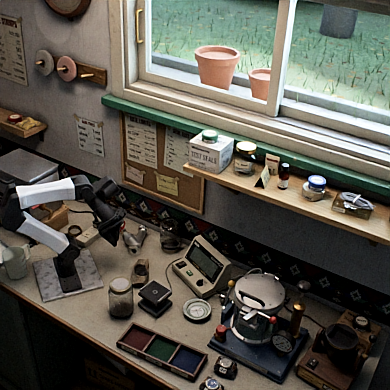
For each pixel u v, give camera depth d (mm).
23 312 1793
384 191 1384
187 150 1765
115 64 1772
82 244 1944
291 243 1710
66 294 1715
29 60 2038
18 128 2074
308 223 1633
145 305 1678
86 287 1750
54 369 2077
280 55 1484
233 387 1437
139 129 1851
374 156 1409
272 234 1738
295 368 1504
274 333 1474
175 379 1452
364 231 1321
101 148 2029
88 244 1957
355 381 1469
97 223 1987
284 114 1602
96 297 1724
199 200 1846
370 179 1410
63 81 1981
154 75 1784
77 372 2248
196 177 1803
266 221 1727
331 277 1679
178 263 1826
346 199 1387
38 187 1569
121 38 1704
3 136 2393
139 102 1791
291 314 1697
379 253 1533
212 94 1683
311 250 1675
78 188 1606
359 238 1550
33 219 1623
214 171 1540
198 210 1868
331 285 1694
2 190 1925
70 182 1612
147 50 1764
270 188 1485
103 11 1709
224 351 1532
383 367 1727
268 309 1450
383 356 1705
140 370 1476
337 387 1382
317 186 1414
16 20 1969
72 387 2227
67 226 2064
